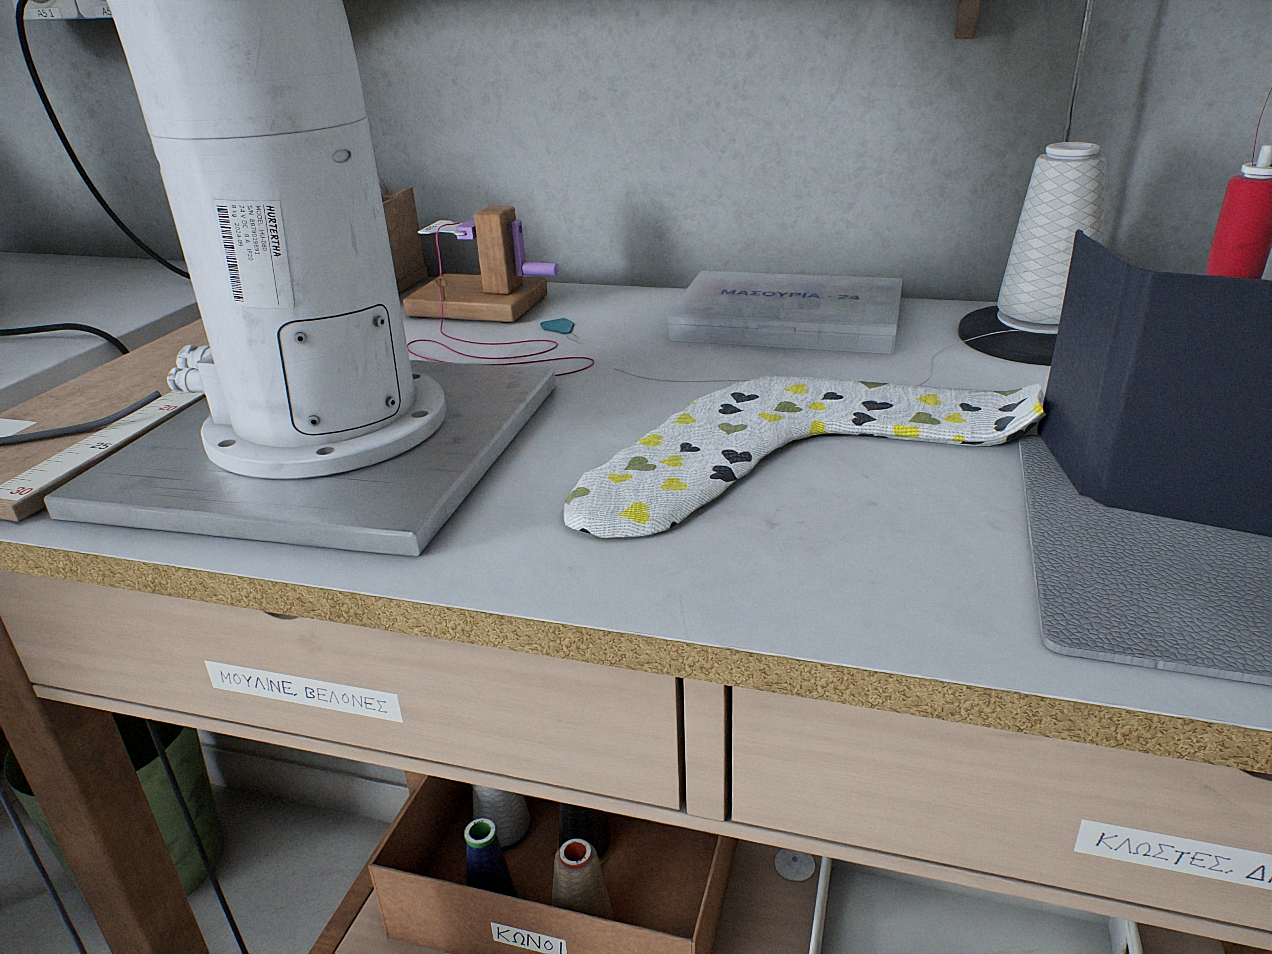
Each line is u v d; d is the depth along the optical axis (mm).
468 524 429
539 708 418
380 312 454
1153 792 346
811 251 714
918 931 850
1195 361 369
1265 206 489
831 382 538
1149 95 606
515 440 506
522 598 376
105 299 778
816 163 683
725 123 688
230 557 413
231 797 1257
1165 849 356
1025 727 321
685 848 941
